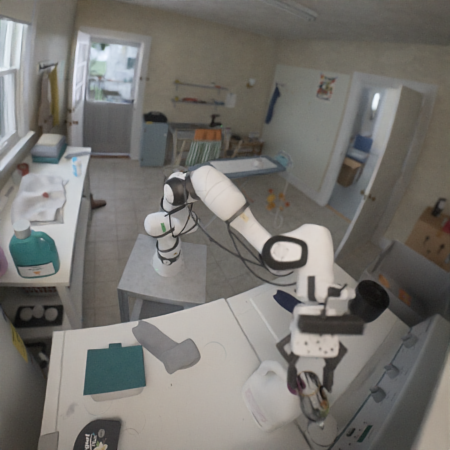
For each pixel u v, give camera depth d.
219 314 0.619
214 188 0.584
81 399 0.260
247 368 0.416
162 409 0.282
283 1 1.777
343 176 3.572
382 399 0.247
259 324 0.582
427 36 1.569
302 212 2.696
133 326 0.512
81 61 2.605
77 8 2.710
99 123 3.322
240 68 4.074
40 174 1.252
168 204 0.785
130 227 1.988
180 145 3.870
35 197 0.974
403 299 0.813
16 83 1.246
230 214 0.550
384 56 2.296
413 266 0.937
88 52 3.035
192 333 0.528
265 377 0.328
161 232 0.807
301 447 0.205
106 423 0.212
